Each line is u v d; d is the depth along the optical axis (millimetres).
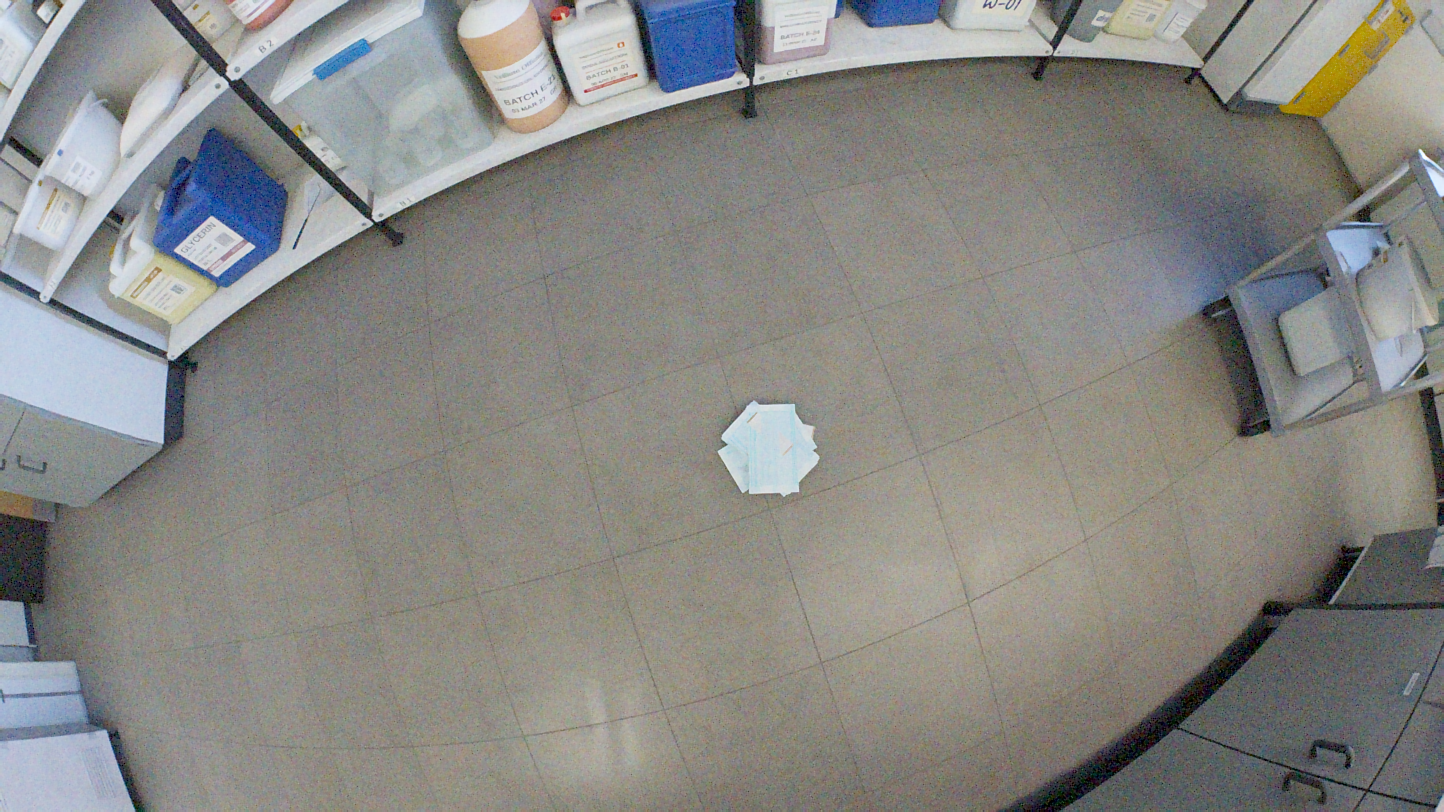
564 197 1189
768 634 935
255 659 907
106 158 433
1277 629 716
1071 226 1137
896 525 977
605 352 1083
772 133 1217
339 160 1052
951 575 947
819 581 957
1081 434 1005
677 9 840
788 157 1195
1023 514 970
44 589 888
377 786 835
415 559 983
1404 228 831
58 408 529
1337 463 925
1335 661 451
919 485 995
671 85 1042
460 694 908
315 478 1033
